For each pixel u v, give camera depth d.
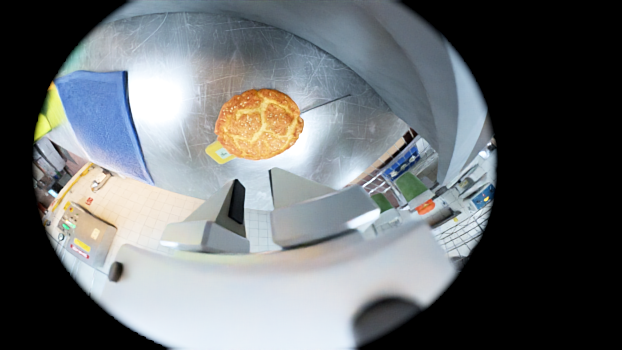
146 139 0.142
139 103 0.098
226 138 0.119
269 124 0.115
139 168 0.186
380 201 0.369
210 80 0.097
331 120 0.136
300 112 0.124
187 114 0.123
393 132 0.141
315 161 0.192
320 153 0.178
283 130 0.123
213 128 0.141
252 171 0.206
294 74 0.096
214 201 0.050
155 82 0.085
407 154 0.990
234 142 0.124
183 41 0.058
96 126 0.096
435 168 0.805
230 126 0.110
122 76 0.061
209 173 0.207
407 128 0.131
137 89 0.084
